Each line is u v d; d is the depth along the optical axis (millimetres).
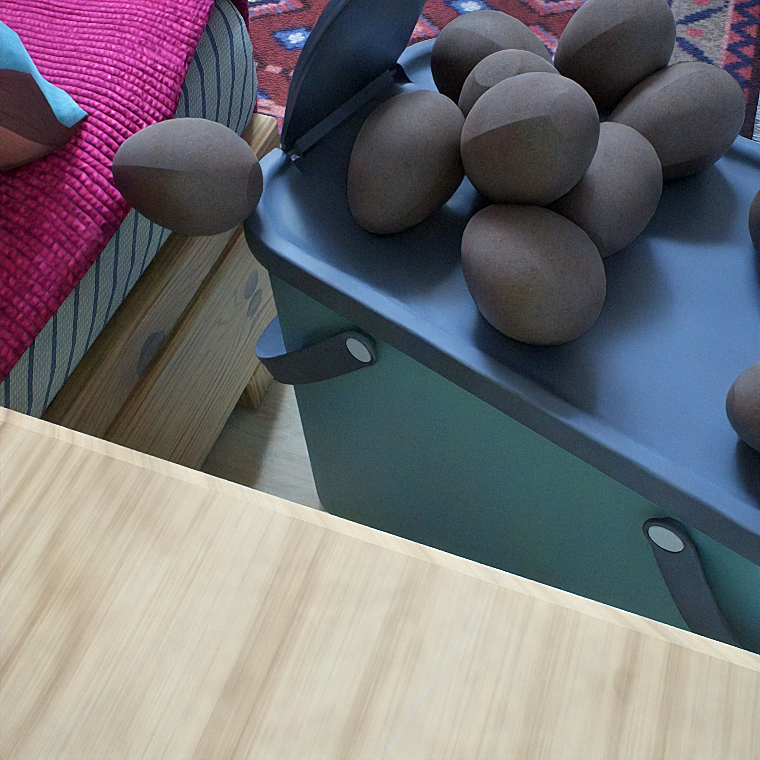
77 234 416
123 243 474
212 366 642
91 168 427
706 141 416
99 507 119
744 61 1080
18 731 101
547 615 109
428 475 499
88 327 464
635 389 371
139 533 116
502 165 348
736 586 365
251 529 117
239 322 670
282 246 414
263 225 423
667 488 336
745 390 329
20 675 105
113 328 519
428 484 509
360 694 103
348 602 110
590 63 432
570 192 382
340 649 107
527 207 363
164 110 467
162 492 120
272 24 1150
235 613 109
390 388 449
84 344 469
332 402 516
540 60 401
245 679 104
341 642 107
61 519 118
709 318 395
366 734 100
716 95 410
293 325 473
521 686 104
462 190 450
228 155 390
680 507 338
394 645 107
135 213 477
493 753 99
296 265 407
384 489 565
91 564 114
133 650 107
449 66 454
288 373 482
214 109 534
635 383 373
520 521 461
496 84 360
